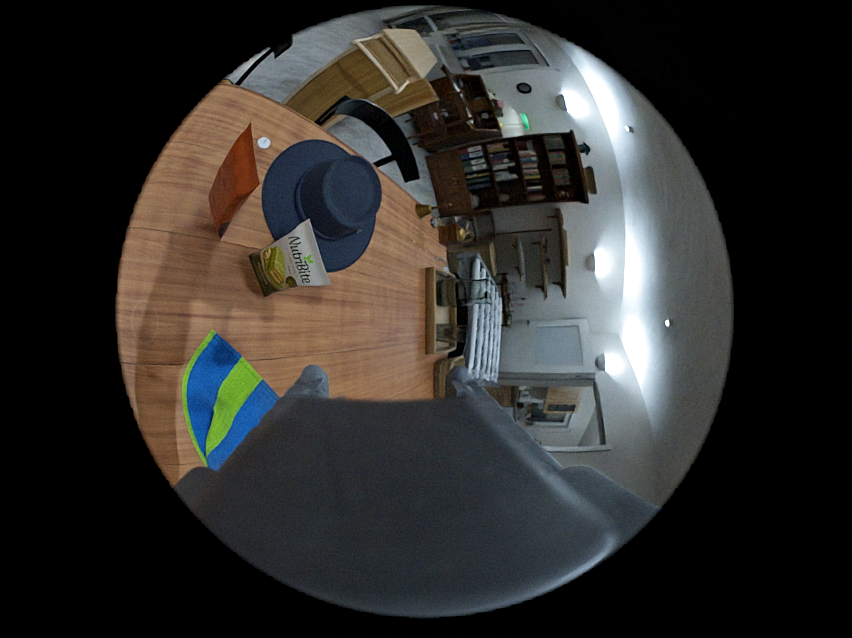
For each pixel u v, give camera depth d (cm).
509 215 282.5
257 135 24.3
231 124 18.1
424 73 64.1
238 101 16.2
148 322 12.3
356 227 40.0
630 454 117.3
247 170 13.3
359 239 52.9
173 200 13.7
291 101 67.5
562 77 133.1
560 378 246.7
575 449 155.3
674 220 91.9
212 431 18.6
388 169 186.4
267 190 29.7
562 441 439.6
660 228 121.6
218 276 23.9
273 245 23.2
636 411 153.8
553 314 320.9
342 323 48.3
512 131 219.2
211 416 20.3
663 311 136.4
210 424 19.8
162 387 13.3
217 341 23.5
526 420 449.5
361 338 53.6
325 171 32.3
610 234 227.3
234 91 13.3
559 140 180.5
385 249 62.8
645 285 176.6
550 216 254.9
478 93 192.3
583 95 137.5
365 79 62.8
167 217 13.5
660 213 113.8
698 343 71.5
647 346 171.3
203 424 18.6
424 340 83.1
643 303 184.8
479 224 306.8
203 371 20.7
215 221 18.9
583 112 156.1
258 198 28.6
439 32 138.6
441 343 94.6
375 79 63.3
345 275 49.2
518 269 299.0
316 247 21.6
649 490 66.5
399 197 69.2
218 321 24.0
